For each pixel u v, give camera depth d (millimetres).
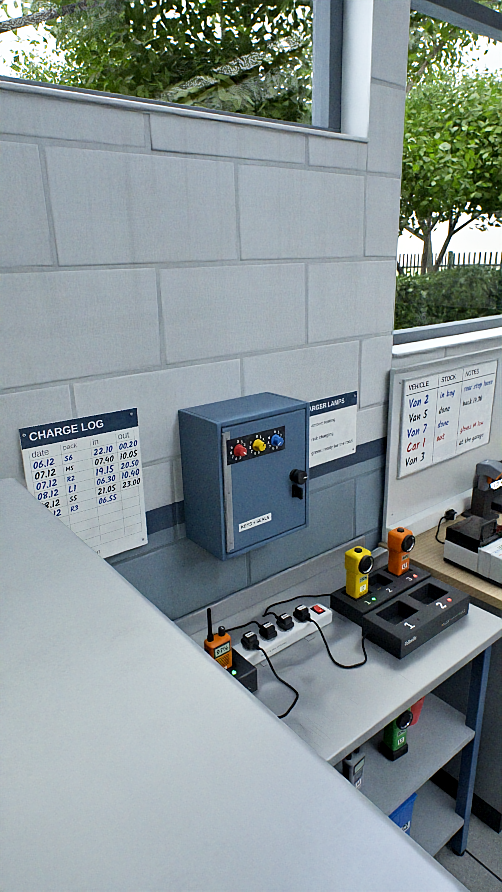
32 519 349
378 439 1871
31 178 1048
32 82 1100
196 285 1315
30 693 207
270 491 1382
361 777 1443
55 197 1081
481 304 9810
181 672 216
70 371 1176
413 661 1391
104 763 178
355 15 1490
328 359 1640
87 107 1080
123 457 1281
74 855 150
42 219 1076
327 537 1822
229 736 186
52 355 1146
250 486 1338
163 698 203
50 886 143
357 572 1538
